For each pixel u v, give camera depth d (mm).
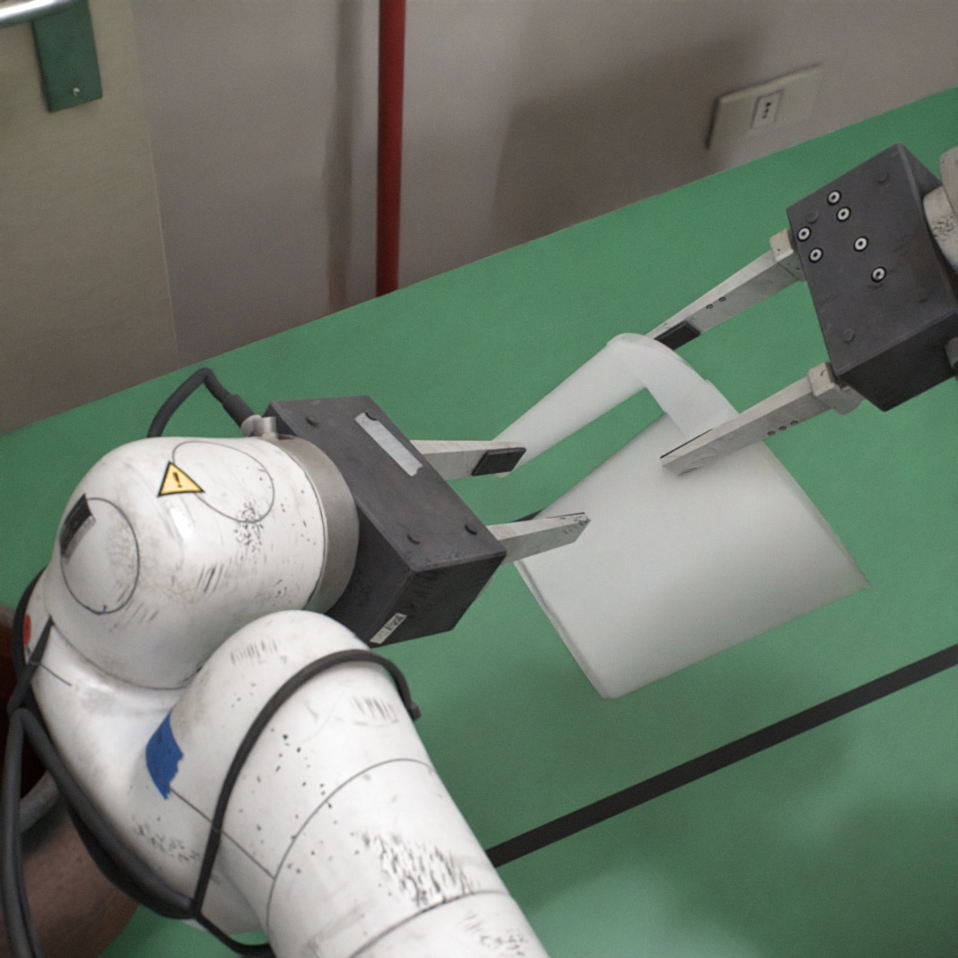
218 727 684
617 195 2043
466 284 1519
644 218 1562
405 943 632
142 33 1559
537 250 1540
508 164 1915
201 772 686
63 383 1650
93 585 731
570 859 1283
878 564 1410
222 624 750
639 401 1472
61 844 1046
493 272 1527
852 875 1288
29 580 1367
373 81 1729
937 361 924
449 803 683
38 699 762
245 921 715
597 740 1328
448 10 1697
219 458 752
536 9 1747
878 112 2136
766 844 1296
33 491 1404
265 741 674
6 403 1638
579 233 1551
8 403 1639
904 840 1302
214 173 1734
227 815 677
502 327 1500
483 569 842
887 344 909
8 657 1175
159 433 848
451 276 1523
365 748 674
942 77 2136
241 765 674
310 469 783
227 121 1687
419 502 838
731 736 1334
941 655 1375
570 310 1512
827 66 2021
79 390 1668
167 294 1615
